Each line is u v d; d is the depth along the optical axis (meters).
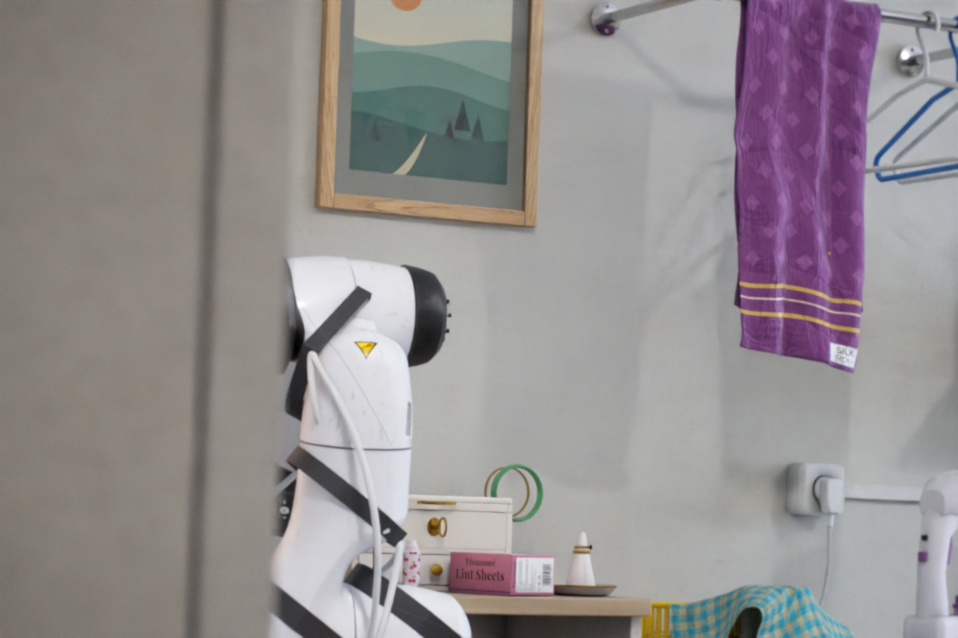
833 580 4.008
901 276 4.095
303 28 3.623
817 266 3.653
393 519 2.640
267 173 0.574
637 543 3.844
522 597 3.341
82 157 0.551
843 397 4.032
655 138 3.890
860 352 4.051
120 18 0.556
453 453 3.706
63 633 0.544
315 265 2.703
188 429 0.560
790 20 3.664
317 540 2.623
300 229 3.608
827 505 3.926
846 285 3.683
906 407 4.089
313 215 3.618
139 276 0.556
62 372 0.547
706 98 3.936
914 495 4.074
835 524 4.015
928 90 4.137
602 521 3.818
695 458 3.899
